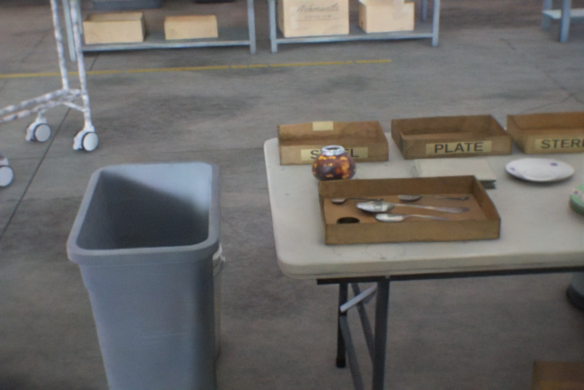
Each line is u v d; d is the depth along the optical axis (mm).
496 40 6385
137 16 6413
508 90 5249
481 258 1772
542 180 2060
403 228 1813
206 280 1857
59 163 4336
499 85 5349
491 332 2833
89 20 6369
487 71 5640
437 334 2831
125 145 4548
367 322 2140
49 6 8013
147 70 5886
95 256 1776
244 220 3667
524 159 2186
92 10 7791
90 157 4401
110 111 5084
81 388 2614
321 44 6418
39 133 4584
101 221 2120
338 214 1955
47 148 4540
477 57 5964
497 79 5468
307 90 5362
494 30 6673
